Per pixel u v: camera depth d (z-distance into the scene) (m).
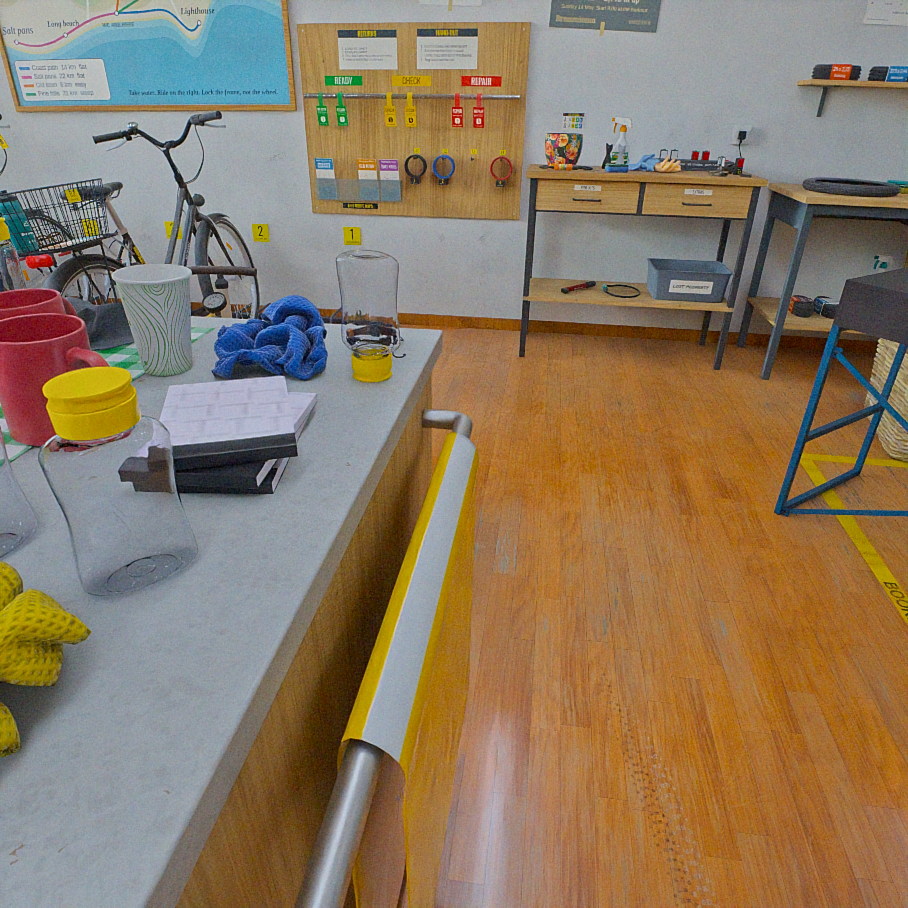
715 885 1.048
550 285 3.316
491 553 1.839
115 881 0.244
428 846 0.581
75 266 2.263
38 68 3.337
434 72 3.072
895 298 1.575
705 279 3.004
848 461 2.345
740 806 1.171
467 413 2.672
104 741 0.299
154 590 0.393
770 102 2.934
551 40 2.948
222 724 0.309
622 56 2.936
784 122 2.965
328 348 0.787
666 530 1.948
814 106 2.914
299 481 0.510
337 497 0.490
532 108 3.100
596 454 2.370
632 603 1.659
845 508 2.065
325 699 0.489
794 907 1.016
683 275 3.008
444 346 3.409
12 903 0.235
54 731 0.303
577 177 2.806
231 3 3.060
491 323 3.658
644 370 3.136
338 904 0.314
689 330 3.506
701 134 3.043
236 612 0.378
